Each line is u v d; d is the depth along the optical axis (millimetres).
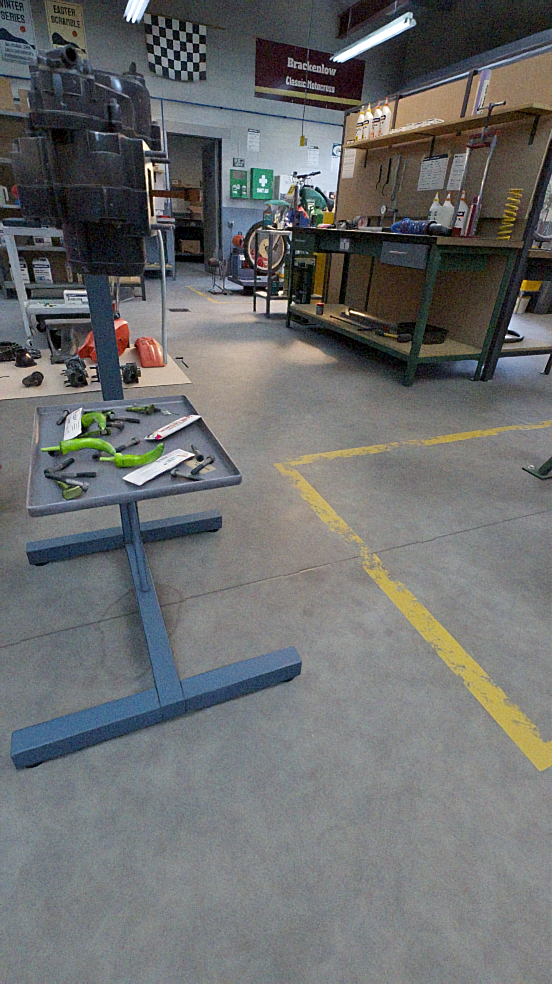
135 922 680
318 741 932
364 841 784
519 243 2793
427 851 776
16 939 658
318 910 702
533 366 3739
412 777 880
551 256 2938
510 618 1259
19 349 3013
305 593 1304
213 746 913
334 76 7520
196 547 1462
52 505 710
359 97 7814
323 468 1982
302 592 1307
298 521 1619
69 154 575
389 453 2148
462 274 3301
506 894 731
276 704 999
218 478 805
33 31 5975
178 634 1153
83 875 725
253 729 947
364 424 2449
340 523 1620
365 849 774
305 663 1096
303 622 1209
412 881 739
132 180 608
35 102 534
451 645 1166
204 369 3194
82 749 895
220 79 6975
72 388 2701
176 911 693
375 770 888
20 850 749
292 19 6945
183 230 10898
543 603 1318
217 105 7122
